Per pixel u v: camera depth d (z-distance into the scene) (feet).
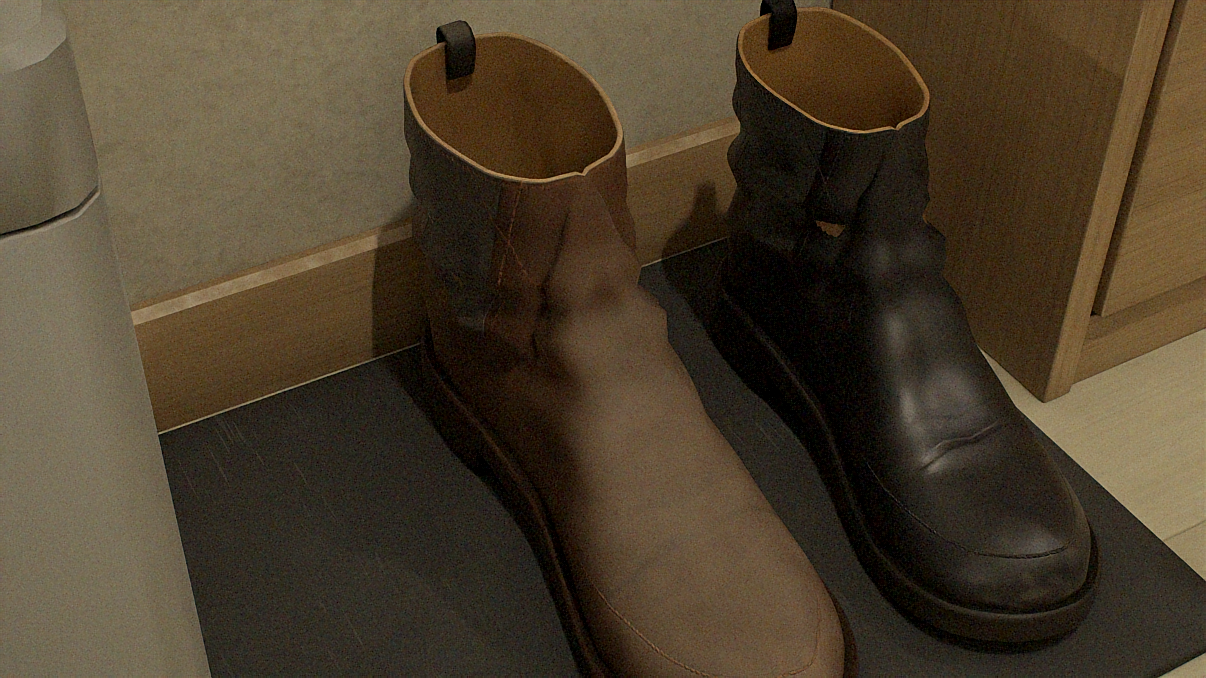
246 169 2.523
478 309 2.365
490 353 2.412
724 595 2.176
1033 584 2.265
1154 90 2.404
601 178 2.198
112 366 1.105
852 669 2.209
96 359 1.093
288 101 2.489
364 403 2.706
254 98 2.457
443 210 2.287
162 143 2.423
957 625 2.308
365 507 2.534
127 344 1.116
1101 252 2.576
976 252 2.784
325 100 2.521
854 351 2.452
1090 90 2.419
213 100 2.424
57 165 0.996
